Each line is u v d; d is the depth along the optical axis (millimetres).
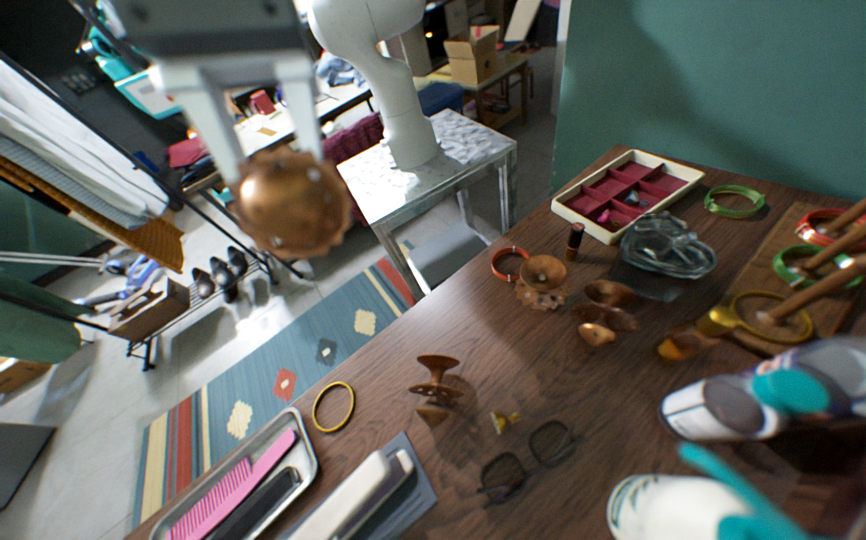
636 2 426
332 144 1281
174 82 145
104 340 1837
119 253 2635
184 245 2383
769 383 169
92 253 2672
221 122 160
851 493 176
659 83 464
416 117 685
